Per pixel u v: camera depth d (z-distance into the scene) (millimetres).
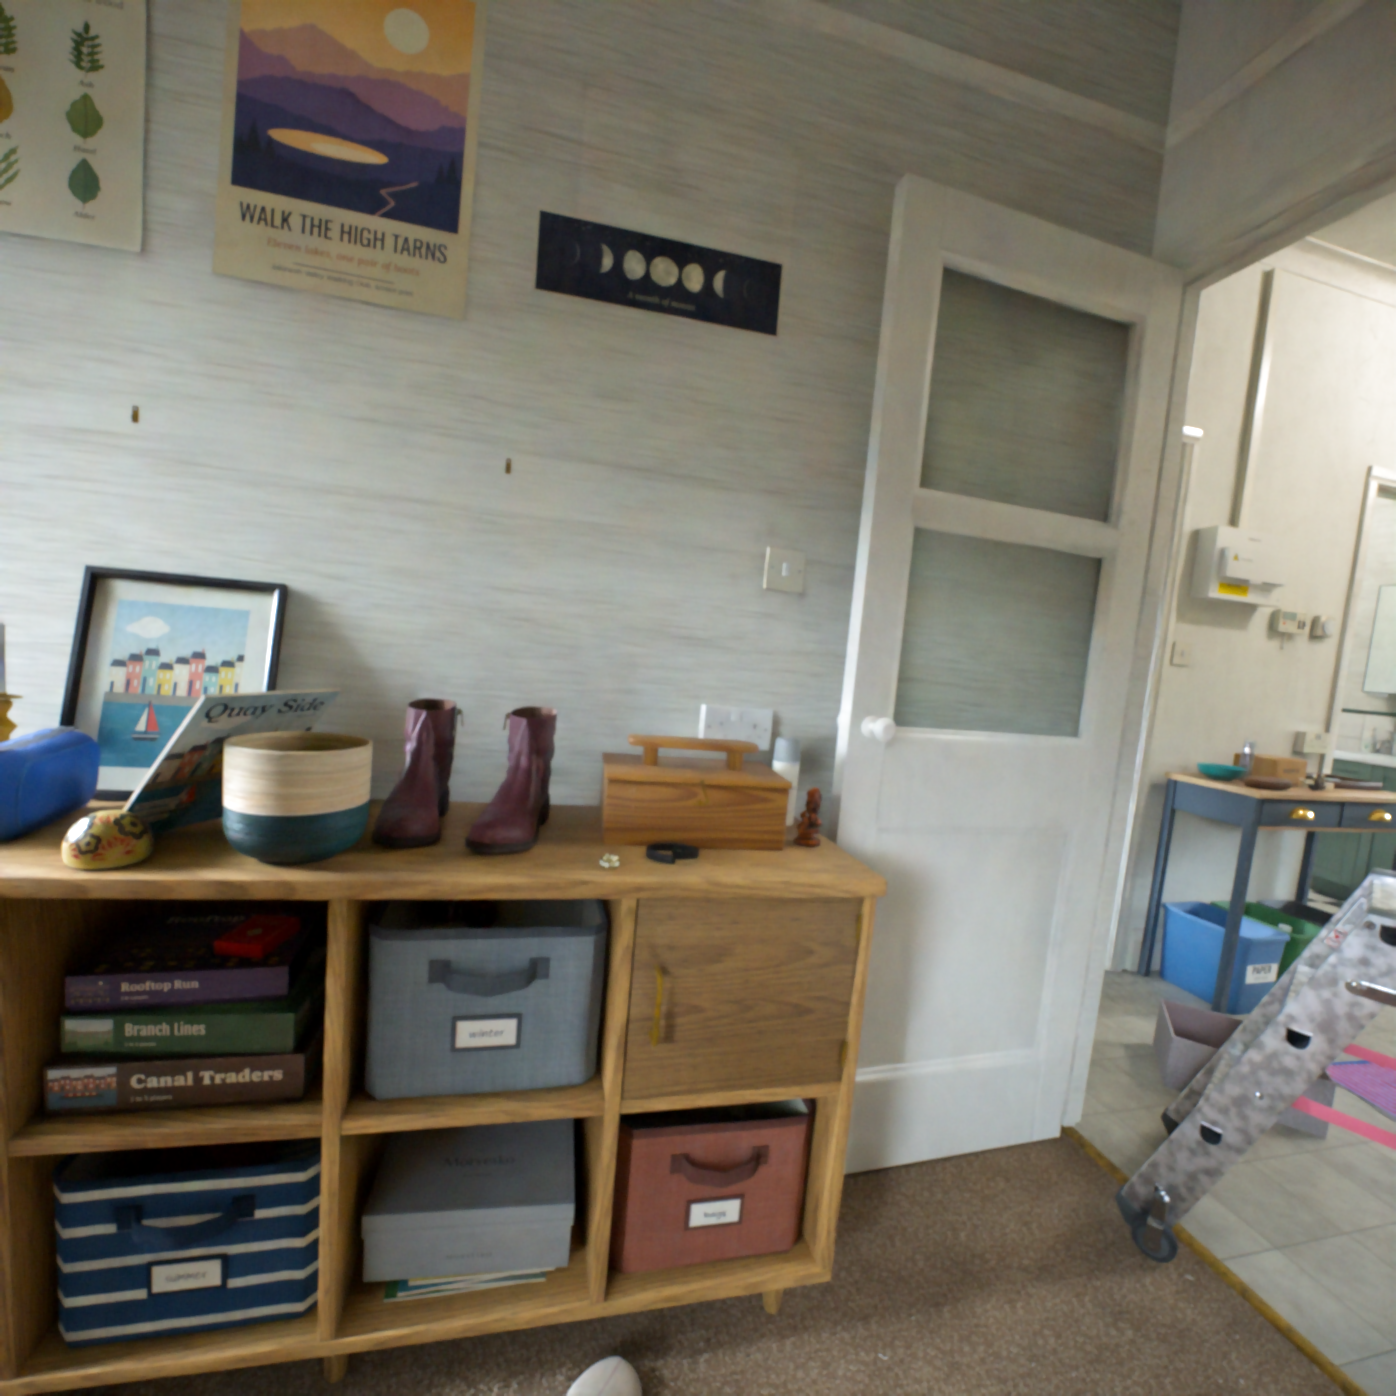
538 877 863
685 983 927
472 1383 934
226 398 1082
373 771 1198
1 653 965
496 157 1136
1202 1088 1520
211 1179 835
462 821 1086
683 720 1323
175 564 1090
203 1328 853
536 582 1229
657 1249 1001
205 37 1020
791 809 1237
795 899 953
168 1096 818
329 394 1116
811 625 1365
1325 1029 1088
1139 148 1425
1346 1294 1183
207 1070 827
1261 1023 1442
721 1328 1045
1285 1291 1182
